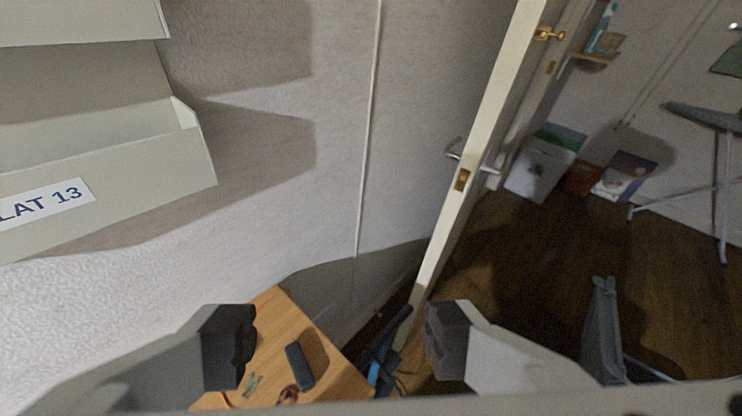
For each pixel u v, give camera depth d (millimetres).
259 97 384
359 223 807
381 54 522
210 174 318
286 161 479
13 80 216
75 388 50
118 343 411
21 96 223
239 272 530
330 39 422
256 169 440
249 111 383
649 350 1436
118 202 263
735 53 1752
